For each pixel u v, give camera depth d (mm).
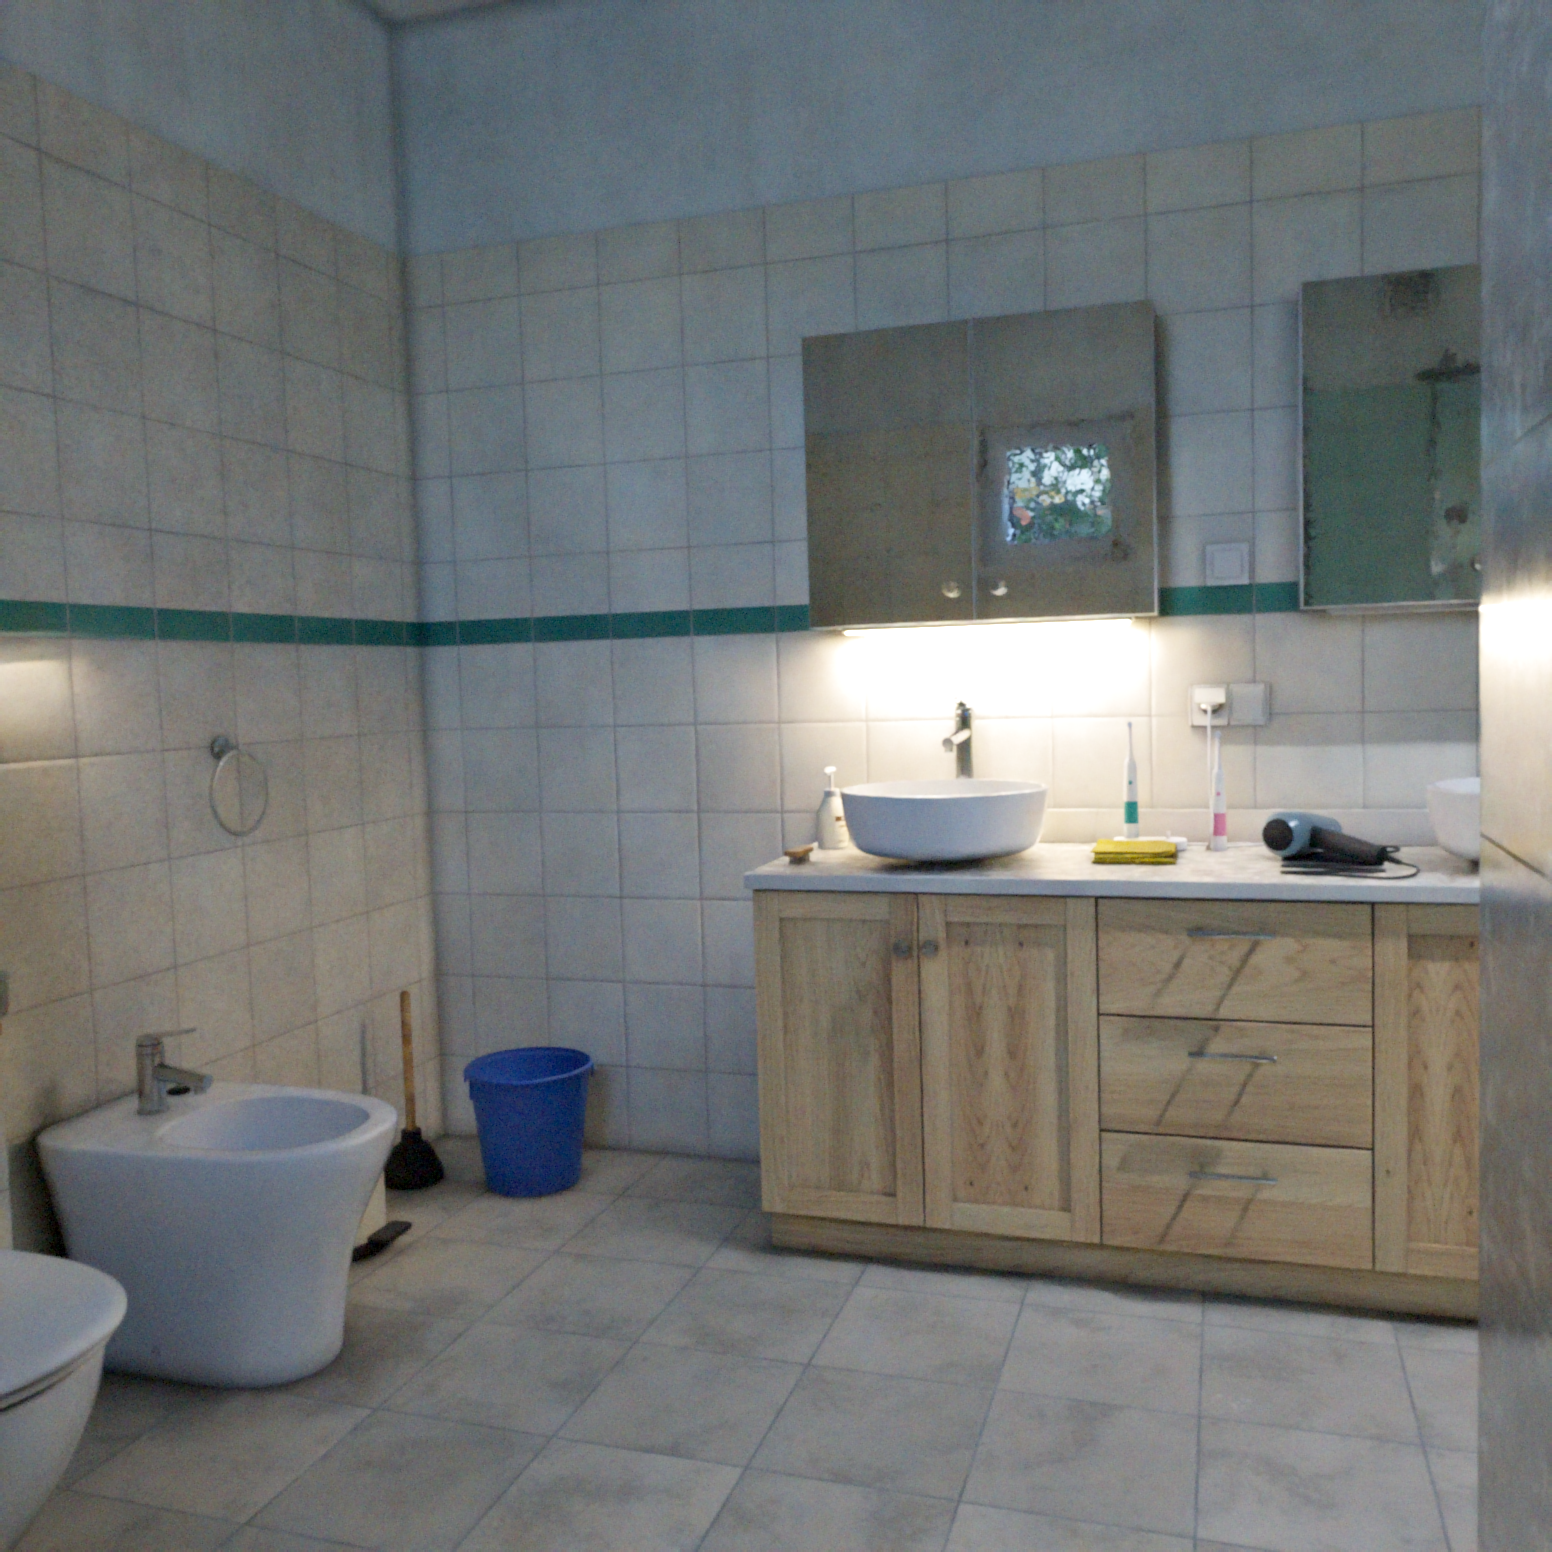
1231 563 2740
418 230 3272
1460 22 2571
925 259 2899
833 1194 2571
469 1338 2337
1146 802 2836
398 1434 2042
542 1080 2932
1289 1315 2333
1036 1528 1773
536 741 3259
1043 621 2805
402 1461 1970
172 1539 1804
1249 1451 1933
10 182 2216
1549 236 592
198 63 2638
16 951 2215
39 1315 1436
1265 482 2723
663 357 3094
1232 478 2741
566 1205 2922
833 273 2962
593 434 3160
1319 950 2277
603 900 3234
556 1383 2178
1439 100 2591
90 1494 1911
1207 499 2759
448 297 3250
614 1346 2294
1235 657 2763
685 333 3074
